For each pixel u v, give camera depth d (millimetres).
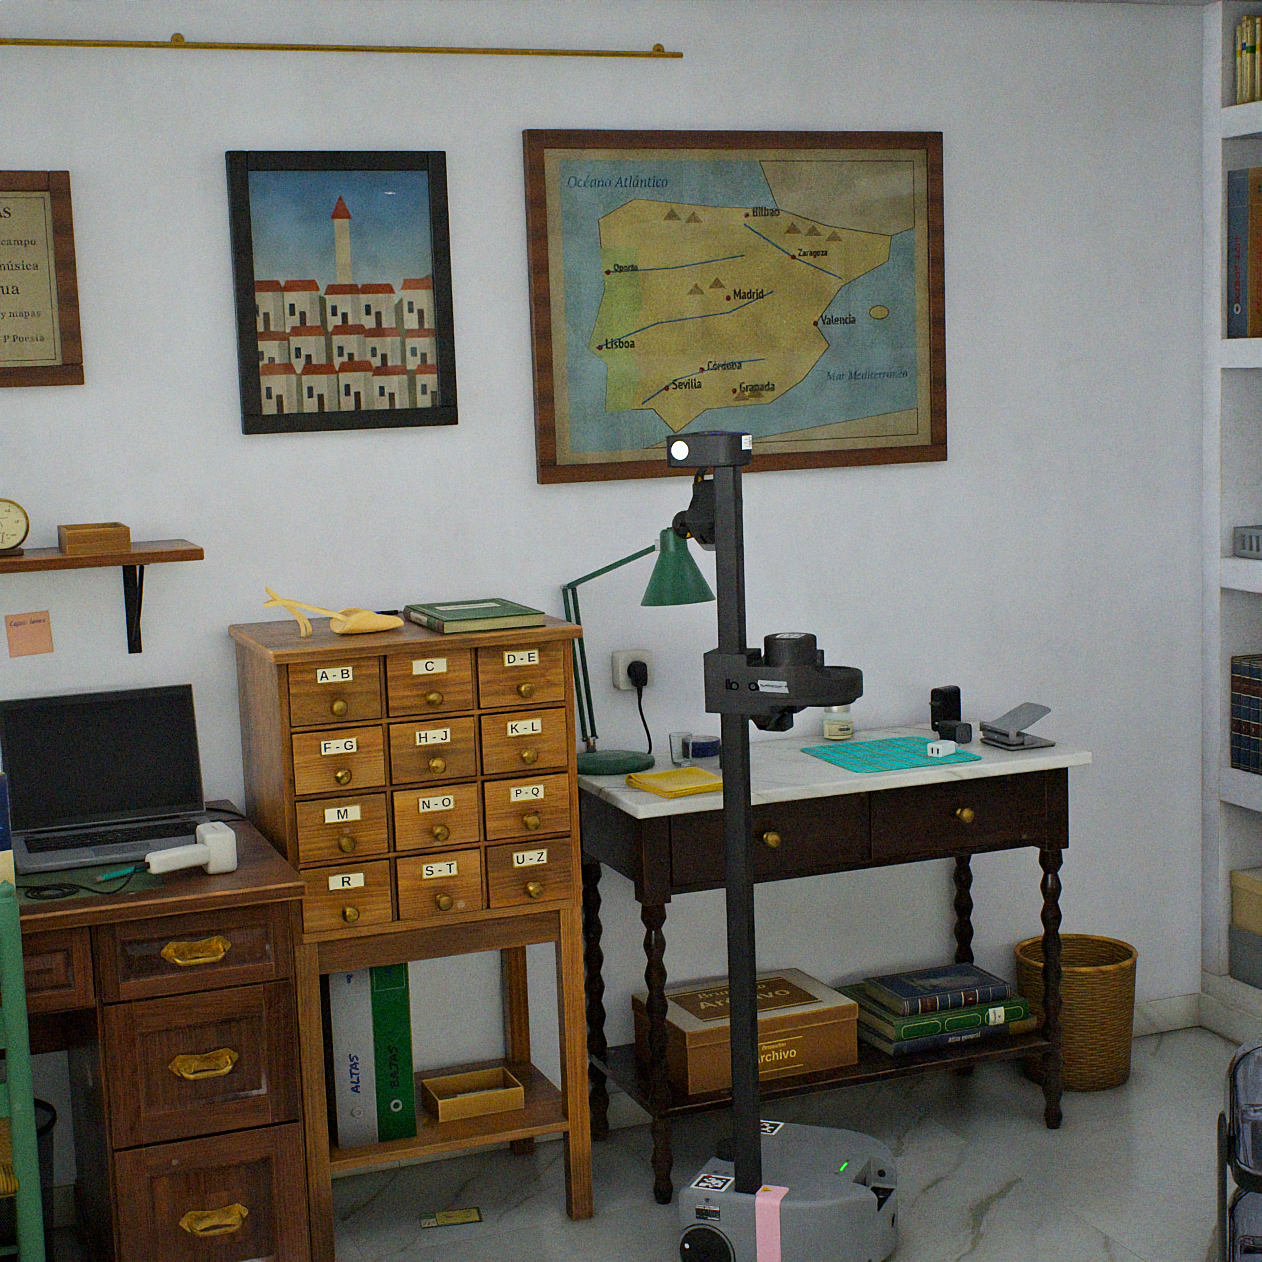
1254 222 4244
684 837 3655
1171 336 4391
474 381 3849
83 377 3571
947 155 4151
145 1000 3093
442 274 3778
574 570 3963
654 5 3893
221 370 3679
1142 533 4421
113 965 3068
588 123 3872
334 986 3525
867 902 4280
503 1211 3738
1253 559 4355
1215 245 4350
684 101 3936
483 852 3543
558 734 3560
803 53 4013
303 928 3437
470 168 3800
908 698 4260
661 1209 3722
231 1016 3142
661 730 4067
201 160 3625
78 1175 3694
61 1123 3728
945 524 4245
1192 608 4490
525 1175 3900
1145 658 4460
